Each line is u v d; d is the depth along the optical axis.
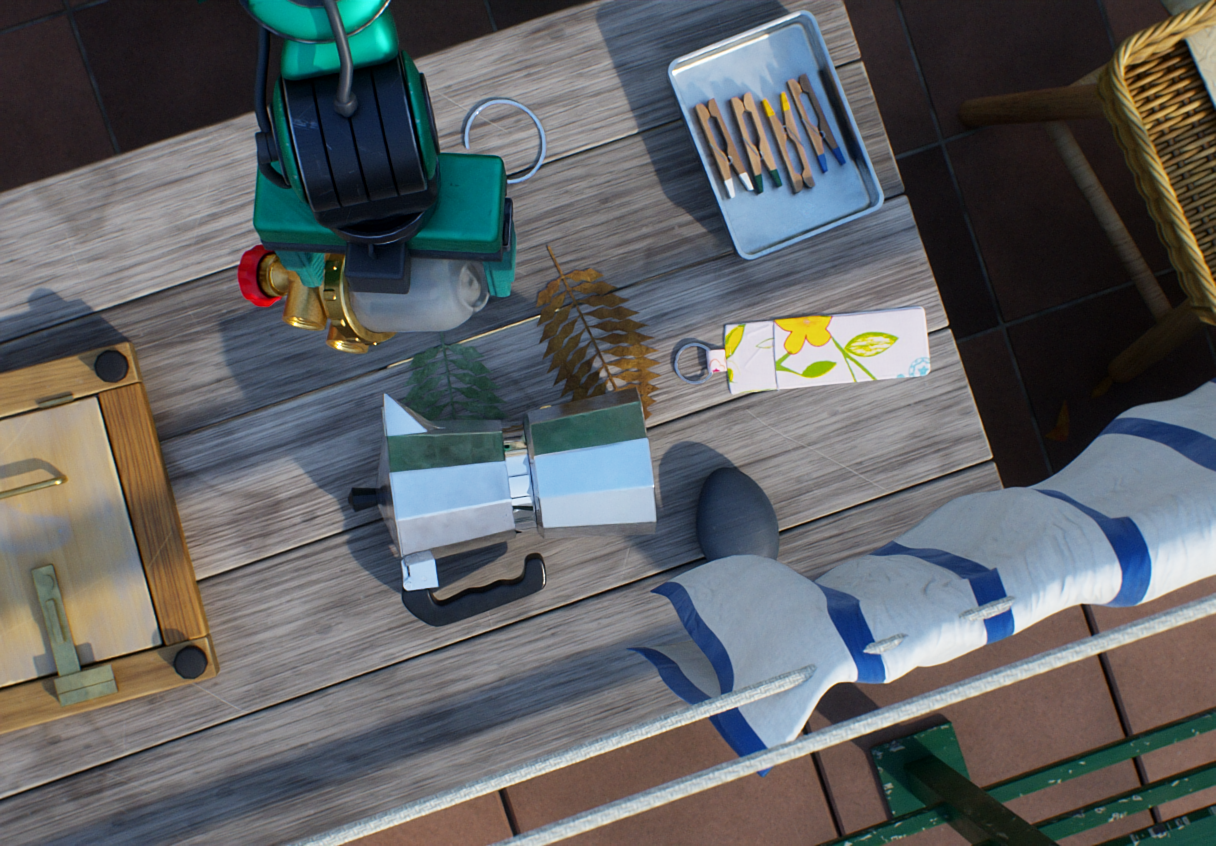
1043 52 2.668
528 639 1.900
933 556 1.202
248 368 1.883
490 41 1.891
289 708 1.889
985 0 2.663
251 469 1.884
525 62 1.893
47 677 1.853
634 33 1.898
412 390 1.890
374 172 1.228
